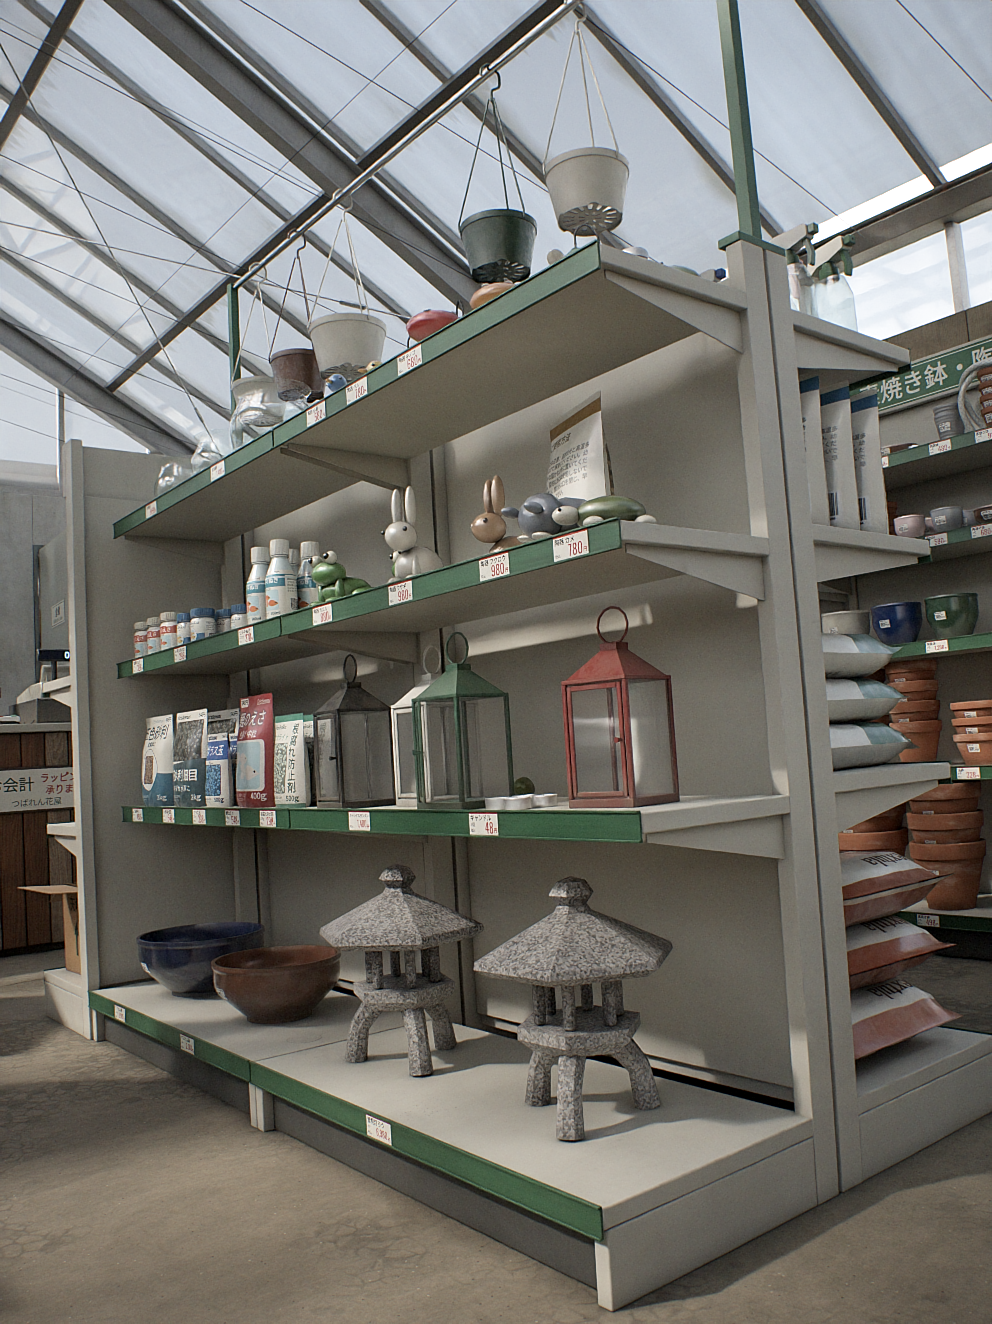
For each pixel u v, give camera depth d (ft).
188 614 8.189
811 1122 4.771
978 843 9.791
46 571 20.096
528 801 5.076
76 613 8.849
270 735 7.180
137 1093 7.063
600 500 4.669
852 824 5.252
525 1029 4.951
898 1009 5.609
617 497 4.682
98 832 8.867
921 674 10.367
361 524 8.327
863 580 11.820
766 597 4.996
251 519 8.833
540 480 6.682
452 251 14.755
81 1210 5.157
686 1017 5.734
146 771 8.735
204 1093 6.998
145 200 16.389
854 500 5.698
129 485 9.405
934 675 11.157
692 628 5.718
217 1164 5.707
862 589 11.830
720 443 5.570
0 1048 8.412
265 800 7.142
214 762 7.701
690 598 5.729
